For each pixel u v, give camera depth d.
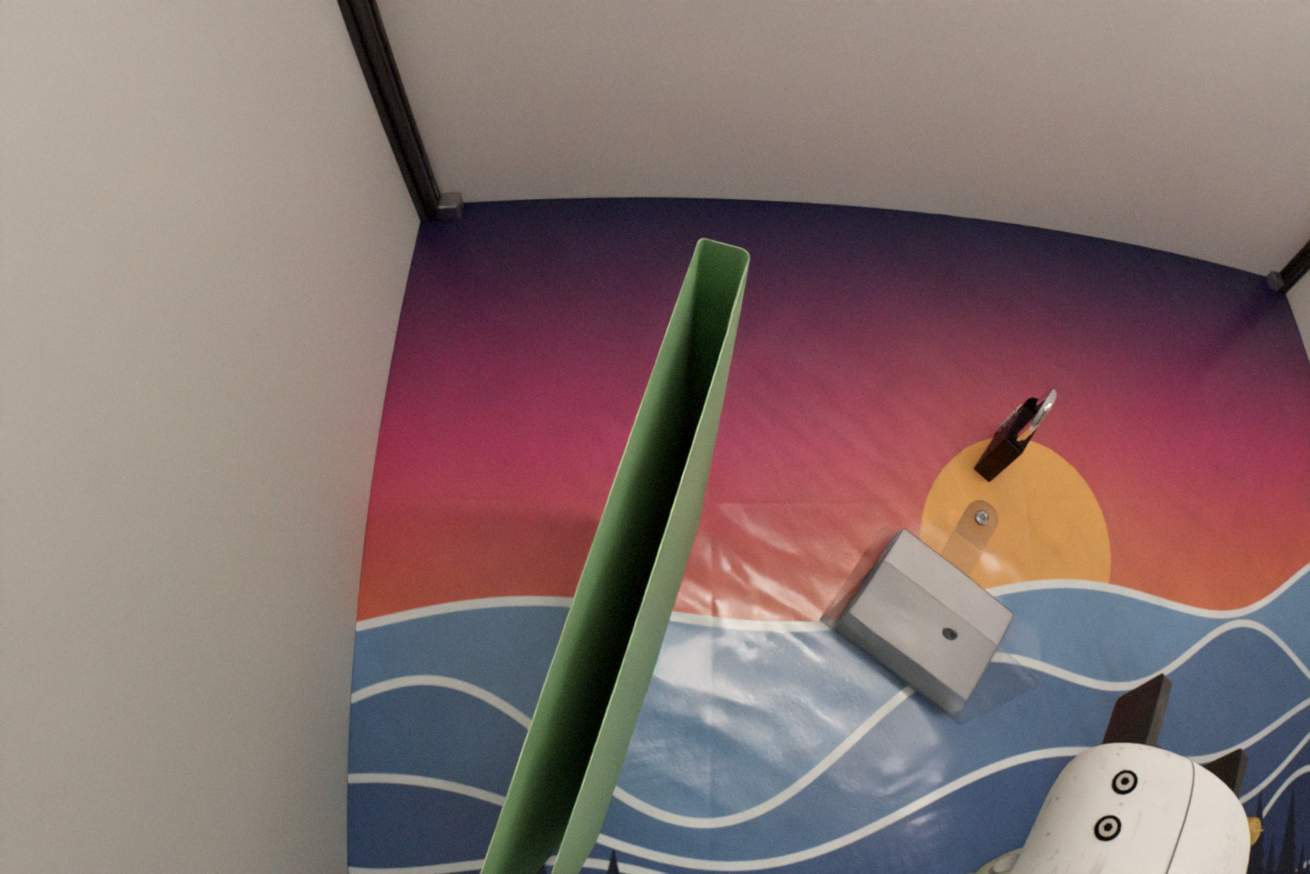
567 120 0.535
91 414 0.216
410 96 0.500
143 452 0.253
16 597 0.168
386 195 0.531
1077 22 0.383
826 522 0.514
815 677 0.474
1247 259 0.587
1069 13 0.378
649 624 0.252
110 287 0.222
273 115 0.337
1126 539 0.500
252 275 0.341
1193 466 0.522
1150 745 0.126
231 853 0.284
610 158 0.576
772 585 0.498
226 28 0.269
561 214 0.618
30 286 0.174
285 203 0.369
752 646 0.483
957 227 0.612
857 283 0.588
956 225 0.613
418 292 0.592
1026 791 0.434
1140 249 0.610
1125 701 0.148
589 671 0.271
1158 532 0.501
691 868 0.428
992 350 0.564
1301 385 0.552
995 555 0.501
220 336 0.314
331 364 0.453
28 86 0.148
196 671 0.284
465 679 0.477
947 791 0.439
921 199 0.601
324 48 0.383
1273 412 0.540
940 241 0.606
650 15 0.437
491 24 0.440
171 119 0.244
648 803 0.445
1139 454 0.527
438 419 0.548
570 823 0.170
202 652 0.292
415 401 0.555
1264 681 0.442
